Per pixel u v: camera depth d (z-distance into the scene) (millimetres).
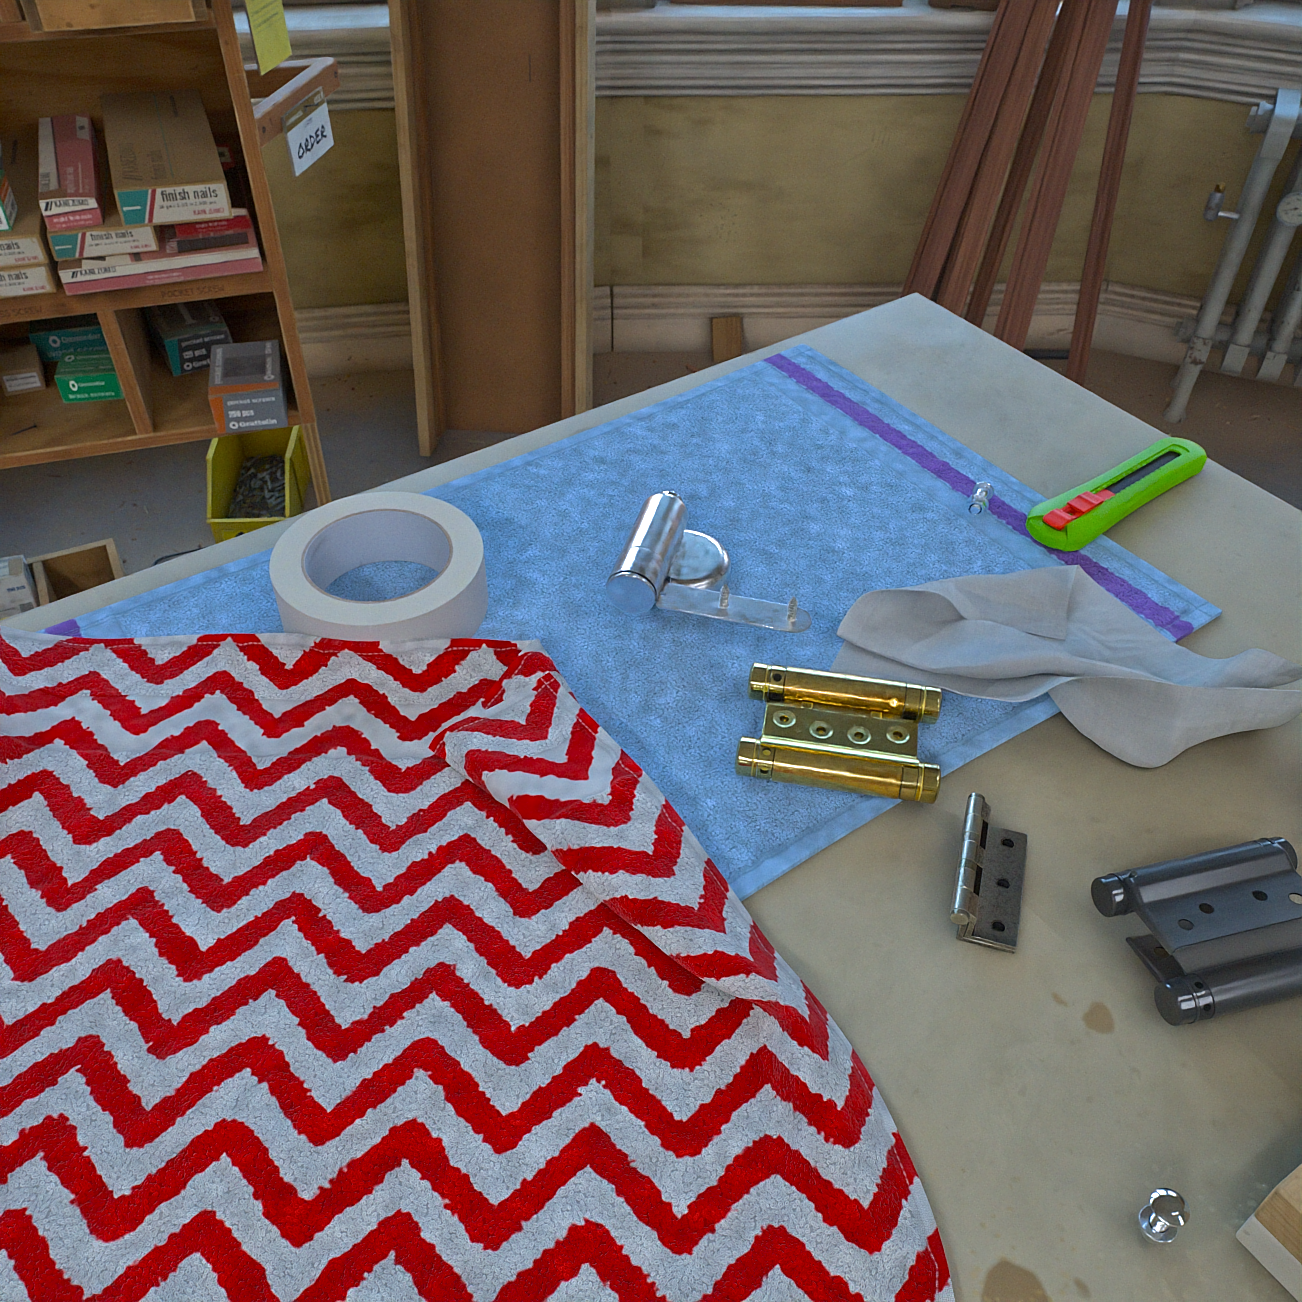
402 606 631
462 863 554
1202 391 2480
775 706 613
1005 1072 493
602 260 2453
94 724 613
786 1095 470
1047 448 813
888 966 527
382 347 2466
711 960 500
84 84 1549
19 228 1364
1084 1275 438
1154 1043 503
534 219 2105
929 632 666
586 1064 487
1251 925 509
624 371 2514
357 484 2221
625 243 2433
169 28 1272
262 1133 463
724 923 522
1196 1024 510
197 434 1579
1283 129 2016
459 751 588
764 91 2230
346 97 2141
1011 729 624
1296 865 543
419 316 2117
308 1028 495
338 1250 436
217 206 1397
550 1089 480
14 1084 481
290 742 606
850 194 2382
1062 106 2065
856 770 578
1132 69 2110
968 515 752
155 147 1437
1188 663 650
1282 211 2082
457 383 2266
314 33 2029
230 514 2134
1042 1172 465
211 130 1626
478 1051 488
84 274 1385
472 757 582
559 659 657
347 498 697
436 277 2159
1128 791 600
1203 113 2271
